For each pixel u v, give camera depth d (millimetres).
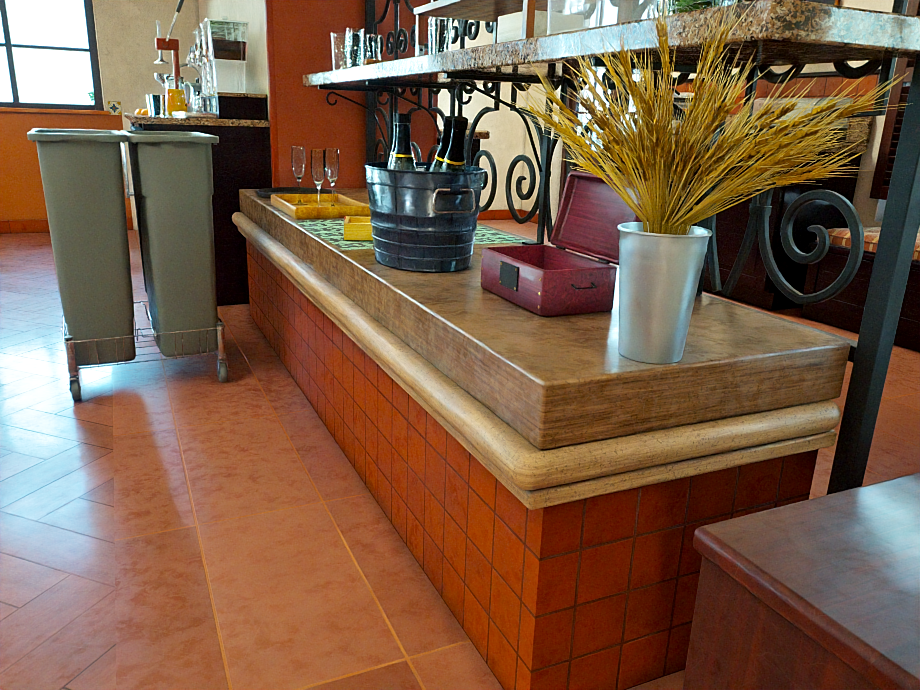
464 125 1606
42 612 1446
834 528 903
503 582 1248
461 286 1590
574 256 1511
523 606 1187
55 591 1509
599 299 1396
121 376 2726
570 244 1576
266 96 3584
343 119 3572
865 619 736
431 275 1691
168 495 1898
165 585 1539
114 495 1889
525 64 1516
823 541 873
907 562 836
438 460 1471
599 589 1196
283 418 2400
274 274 2910
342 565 1627
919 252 3300
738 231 4119
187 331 2564
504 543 1229
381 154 3493
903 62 3693
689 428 1156
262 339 3226
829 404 1280
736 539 871
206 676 1296
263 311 3235
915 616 743
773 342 1250
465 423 1186
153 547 1671
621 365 1105
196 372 2793
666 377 1110
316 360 2378
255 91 3881
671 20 1104
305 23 3377
